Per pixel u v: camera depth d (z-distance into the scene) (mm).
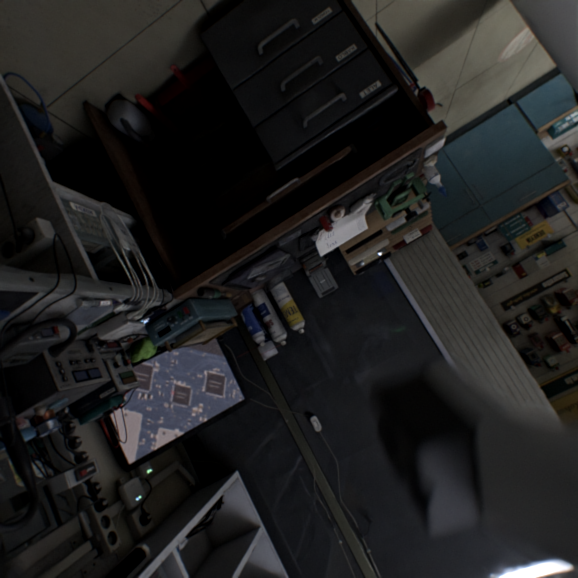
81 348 1060
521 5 1830
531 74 3141
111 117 1359
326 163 1104
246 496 1606
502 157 3272
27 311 785
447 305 1526
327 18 1142
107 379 1087
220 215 1717
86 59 1200
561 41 1737
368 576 1539
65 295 803
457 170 3353
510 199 3239
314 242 1337
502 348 1472
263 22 1190
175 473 1672
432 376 65
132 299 988
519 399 1448
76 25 1101
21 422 957
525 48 2661
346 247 1422
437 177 1218
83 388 1021
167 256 1227
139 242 1332
